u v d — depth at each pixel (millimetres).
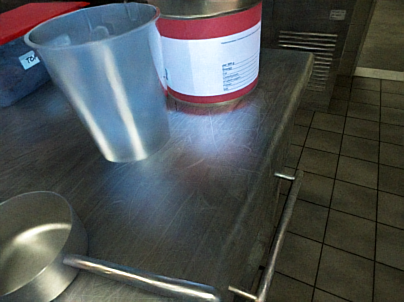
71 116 414
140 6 1789
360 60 2313
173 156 323
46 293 195
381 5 3340
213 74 358
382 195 1286
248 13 323
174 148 334
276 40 1546
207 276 215
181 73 369
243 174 291
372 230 1160
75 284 220
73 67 557
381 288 988
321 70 1543
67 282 208
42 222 262
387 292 976
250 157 309
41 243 249
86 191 295
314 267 1071
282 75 442
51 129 393
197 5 299
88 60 577
